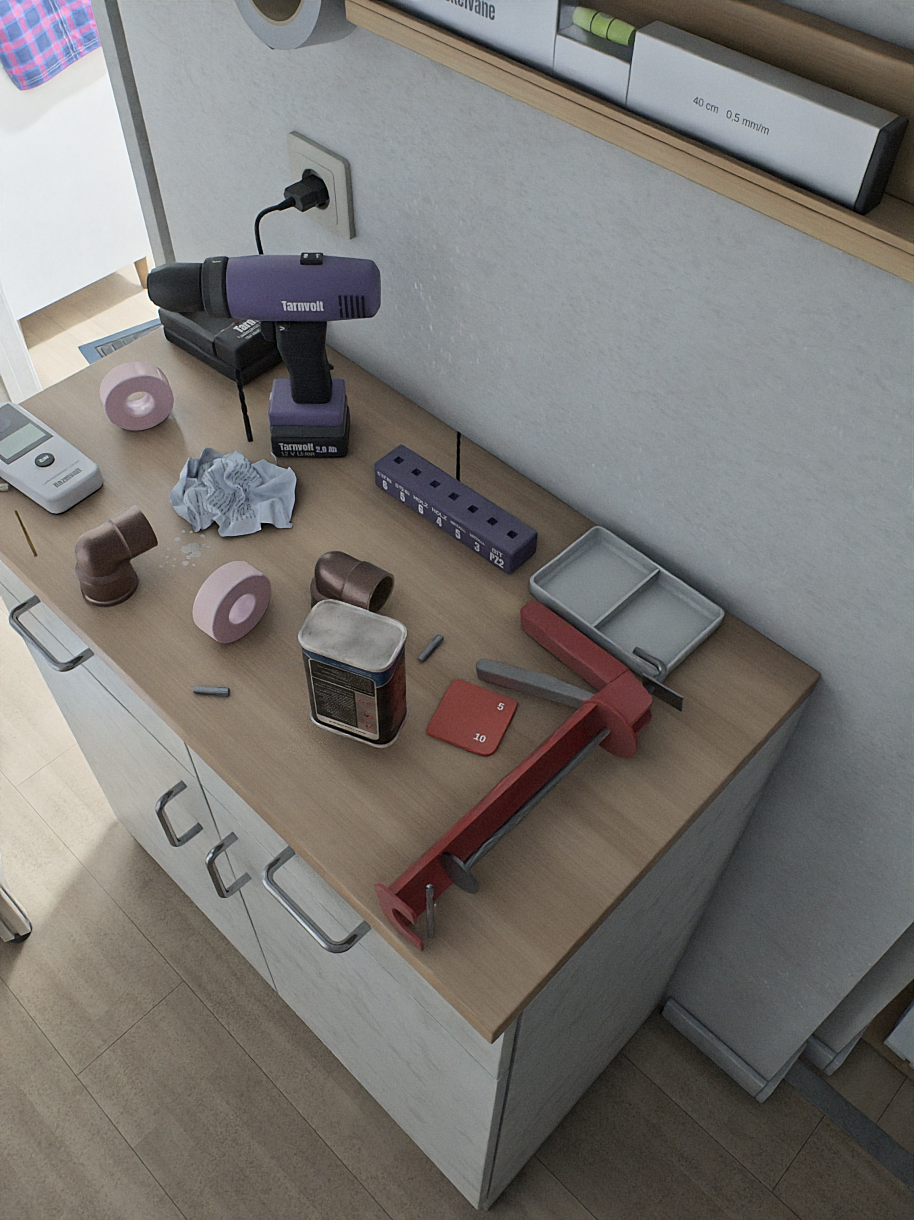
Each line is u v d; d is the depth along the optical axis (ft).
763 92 1.948
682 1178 4.785
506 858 2.641
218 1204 4.702
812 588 2.834
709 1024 4.972
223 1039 5.139
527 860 2.638
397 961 2.880
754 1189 4.761
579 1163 4.819
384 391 3.731
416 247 3.198
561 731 2.670
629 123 2.150
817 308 2.326
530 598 3.158
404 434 3.595
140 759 3.967
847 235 1.951
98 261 8.317
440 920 2.540
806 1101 4.992
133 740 3.838
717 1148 4.863
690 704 2.930
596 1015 3.615
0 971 5.332
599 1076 5.052
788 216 2.015
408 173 3.031
